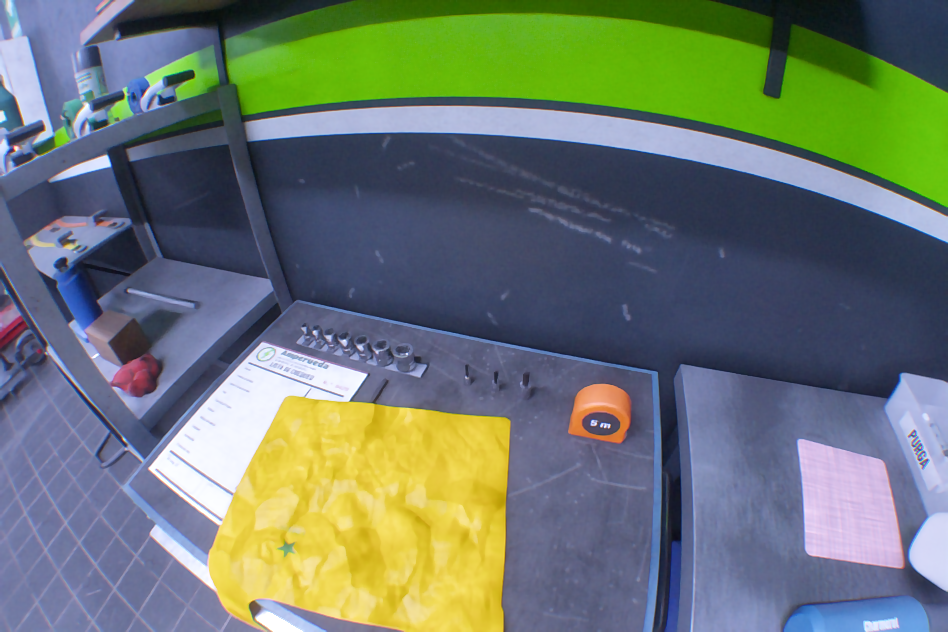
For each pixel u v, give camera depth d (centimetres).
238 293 65.6
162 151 59.0
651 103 34.4
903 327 35.3
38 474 94.2
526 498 37.2
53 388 138.5
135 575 77.5
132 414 38.5
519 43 34.6
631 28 30.3
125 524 91.6
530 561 31.6
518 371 52.5
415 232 53.7
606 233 45.2
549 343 58.7
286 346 56.4
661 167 38.1
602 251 46.8
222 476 36.6
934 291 30.3
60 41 46.2
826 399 42.6
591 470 39.7
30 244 76.2
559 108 37.9
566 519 35.1
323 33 38.6
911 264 30.5
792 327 43.2
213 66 44.7
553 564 31.2
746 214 37.5
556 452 41.8
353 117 45.2
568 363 53.6
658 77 32.5
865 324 38.1
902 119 22.6
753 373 49.8
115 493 100.7
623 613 26.6
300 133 48.8
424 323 64.4
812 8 21.4
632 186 40.6
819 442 37.0
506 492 37.9
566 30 32.4
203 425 42.2
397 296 62.5
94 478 103.0
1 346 157.3
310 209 56.8
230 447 40.0
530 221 47.4
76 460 107.0
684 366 50.3
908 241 29.4
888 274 33.0
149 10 25.8
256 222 58.5
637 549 31.7
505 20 33.4
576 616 26.9
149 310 61.3
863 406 40.3
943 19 14.0
